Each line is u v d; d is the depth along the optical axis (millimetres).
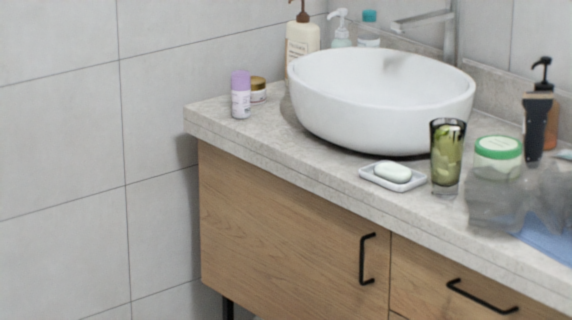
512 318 2438
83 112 3026
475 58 3025
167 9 3082
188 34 3140
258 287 3049
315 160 2767
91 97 3027
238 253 3078
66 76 2970
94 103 3037
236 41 3234
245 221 3025
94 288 3195
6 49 2858
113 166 3122
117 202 3160
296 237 2890
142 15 3045
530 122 2673
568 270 2316
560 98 2833
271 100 3094
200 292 3406
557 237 2428
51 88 2956
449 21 2924
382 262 2686
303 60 2961
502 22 2936
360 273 2689
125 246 3214
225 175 3042
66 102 2990
